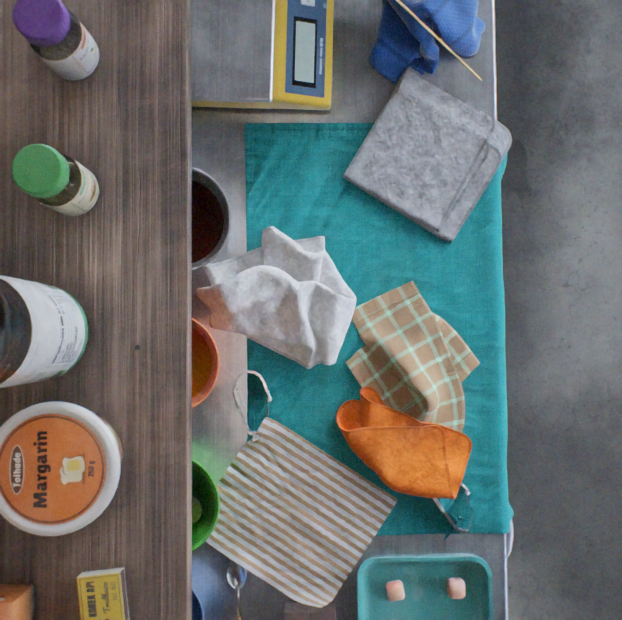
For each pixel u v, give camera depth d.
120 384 0.681
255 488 1.118
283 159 1.145
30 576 0.672
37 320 0.535
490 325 1.130
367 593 1.108
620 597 1.918
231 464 1.120
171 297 0.685
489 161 1.137
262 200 1.142
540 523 1.927
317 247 1.124
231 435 1.124
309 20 1.113
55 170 0.592
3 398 0.680
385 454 1.100
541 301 1.957
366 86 1.153
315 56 1.114
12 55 0.696
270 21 1.084
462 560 1.096
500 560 1.115
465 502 1.118
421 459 1.113
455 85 1.153
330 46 1.124
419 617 1.107
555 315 1.955
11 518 0.613
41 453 0.617
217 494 1.053
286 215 1.140
